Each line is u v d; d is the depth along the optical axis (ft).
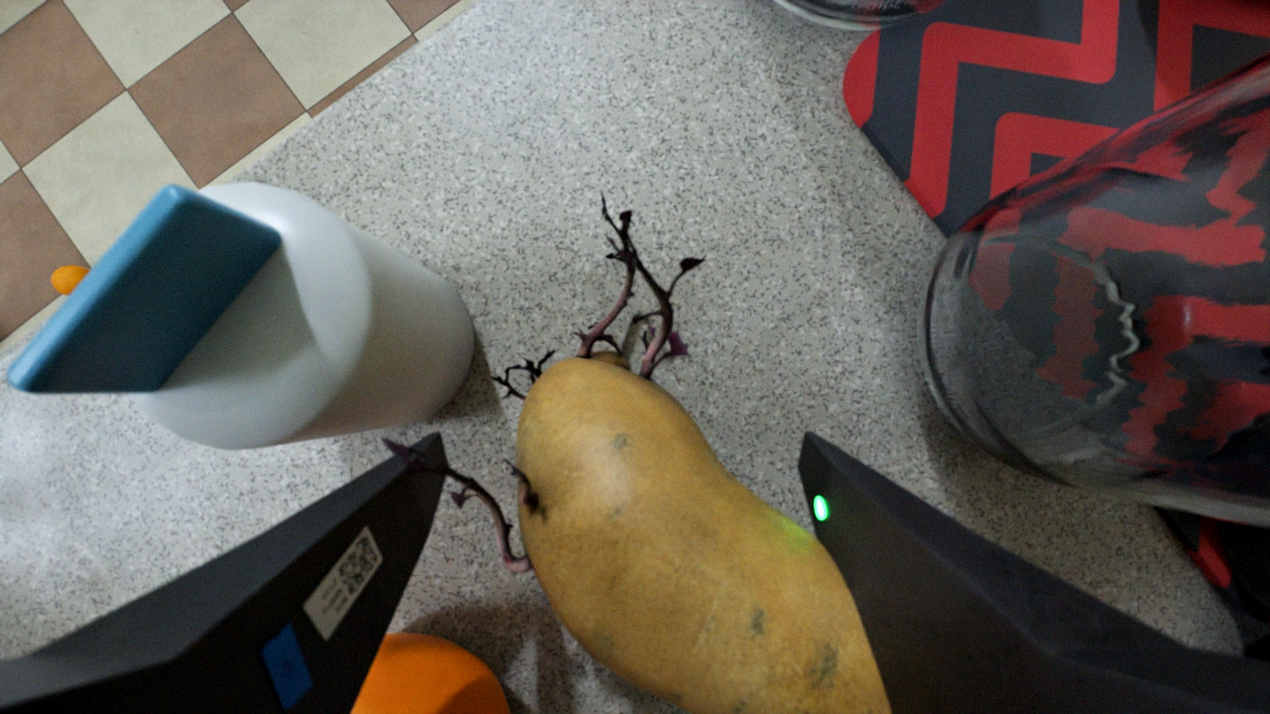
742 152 0.483
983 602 0.183
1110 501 0.476
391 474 0.273
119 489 0.457
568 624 0.295
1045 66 0.480
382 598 0.266
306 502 0.460
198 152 3.424
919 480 0.473
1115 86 0.481
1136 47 0.483
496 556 0.462
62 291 3.178
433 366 0.376
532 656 0.459
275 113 3.446
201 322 0.250
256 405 0.258
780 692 0.254
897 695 0.239
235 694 0.178
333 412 0.282
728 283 0.477
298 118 3.448
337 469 0.462
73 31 3.440
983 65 0.479
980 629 0.185
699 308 0.475
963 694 0.196
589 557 0.282
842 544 0.282
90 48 3.437
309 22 3.478
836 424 0.474
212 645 0.168
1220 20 0.487
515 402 0.468
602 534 0.281
